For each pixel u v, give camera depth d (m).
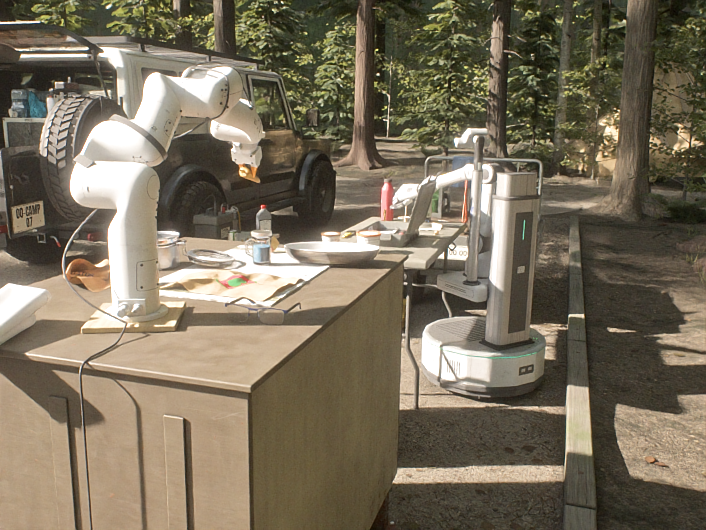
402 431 3.009
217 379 1.105
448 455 2.803
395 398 2.154
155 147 1.377
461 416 3.168
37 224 4.024
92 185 1.327
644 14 9.254
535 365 3.335
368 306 1.758
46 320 1.404
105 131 1.386
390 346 2.031
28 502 1.301
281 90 7.454
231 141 2.009
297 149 7.818
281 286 1.634
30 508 1.302
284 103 7.512
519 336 3.356
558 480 2.623
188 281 1.635
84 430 1.176
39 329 1.345
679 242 7.140
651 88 9.475
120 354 1.213
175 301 1.557
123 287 1.357
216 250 2.141
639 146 9.561
